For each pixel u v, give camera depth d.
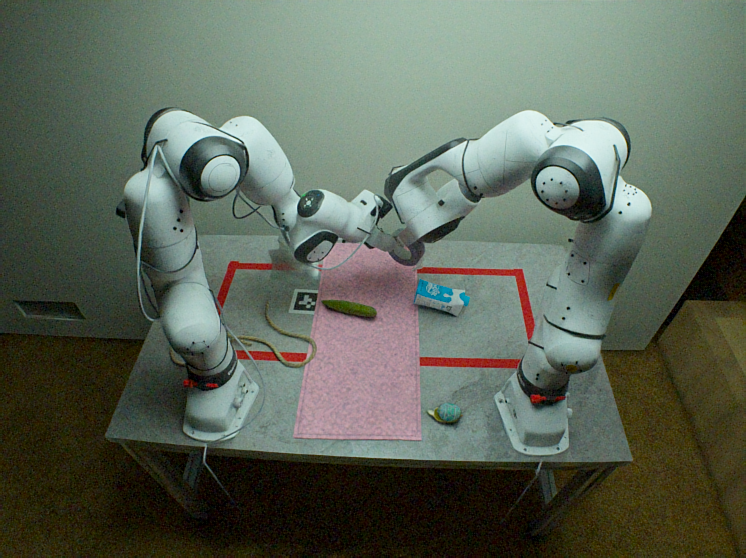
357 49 1.177
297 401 1.146
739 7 1.012
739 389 1.617
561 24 1.101
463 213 1.023
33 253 1.768
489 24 1.115
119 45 1.164
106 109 1.307
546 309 0.897
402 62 1.200
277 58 1.199
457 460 1.038
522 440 1.046
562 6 1.068
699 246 1.627
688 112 1.247
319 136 1.373
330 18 1.119
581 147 0.638
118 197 1.554
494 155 0.756
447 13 1.100
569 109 1.273
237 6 1.097
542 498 1.477
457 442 1.069
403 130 1.350
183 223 0.761
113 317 2.064
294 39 1.161
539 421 1.017
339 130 1.356
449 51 1.172
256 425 1.101
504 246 1.539
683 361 1.941
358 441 1.073
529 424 1.023
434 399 1.148
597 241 0.708
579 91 1.231
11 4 1.058
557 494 1.339
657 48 1.121
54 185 1.516
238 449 1.059
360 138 1.374
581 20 1.089
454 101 1.276
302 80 1.244
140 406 1.131
